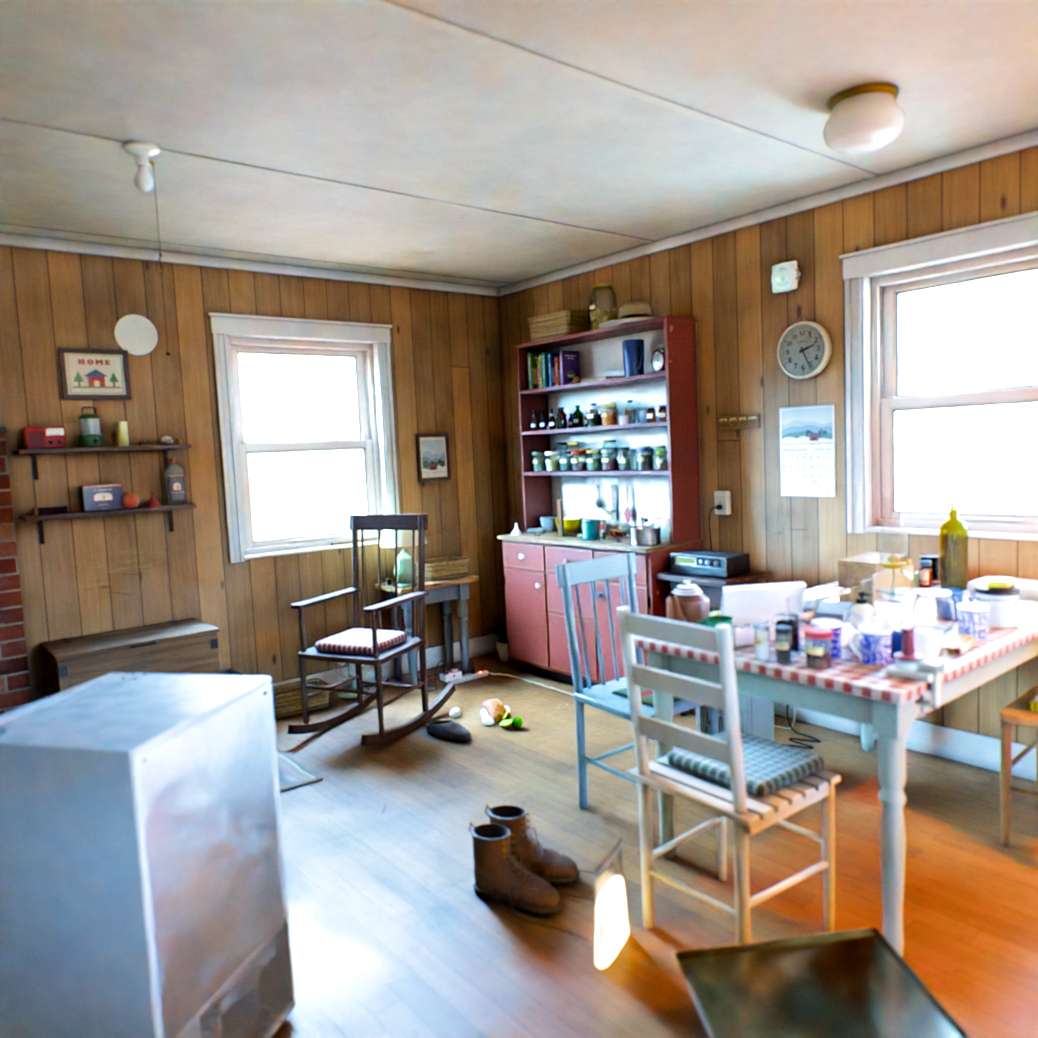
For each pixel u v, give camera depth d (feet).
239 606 14.440
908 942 7.194
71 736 5.198
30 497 12.340
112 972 5.079
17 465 12.217
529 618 15.804
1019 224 9.880
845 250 11.661
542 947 7.362
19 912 5.212
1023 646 8.495
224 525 14.218
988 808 9.646
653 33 6.969
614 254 14.994
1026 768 10.388
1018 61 7.826
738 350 13.200
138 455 13.287
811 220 12.022
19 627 12.173
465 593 16.384
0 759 5.133
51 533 12.535
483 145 9.360
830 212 11.784
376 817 10.150
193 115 8.193
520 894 7.906
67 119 8.152
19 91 7.502
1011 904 7.693
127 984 5.060
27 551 12.341
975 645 7.676
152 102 7.856
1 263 11.995
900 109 8.217
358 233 12.837
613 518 15.595
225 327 14.045
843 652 7.643
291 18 6.469
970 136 9.787
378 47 6.993
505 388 17.941
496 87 7.872
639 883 8.356
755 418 13.005
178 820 5.297
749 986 5.870
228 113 8.184
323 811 10.391
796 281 12.217
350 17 6.494
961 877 8.194
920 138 9.778
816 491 12.334
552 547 15.090
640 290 14.689
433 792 10.817
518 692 15.064
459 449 17.328
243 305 14.288
